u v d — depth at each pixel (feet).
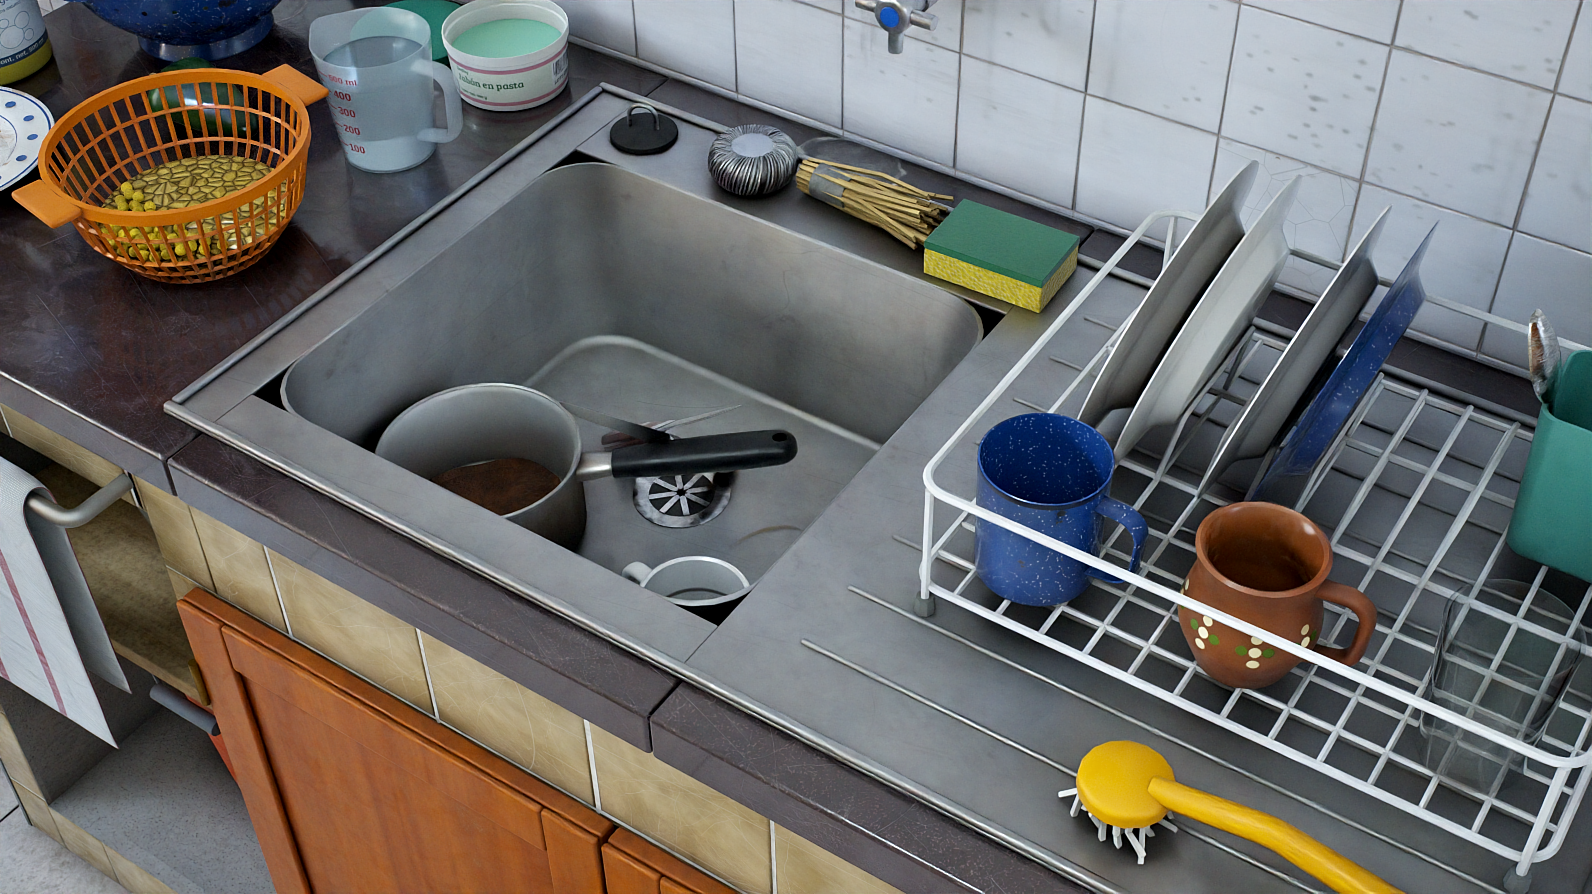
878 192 4.888
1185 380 3.845
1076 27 4.642
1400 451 4.286
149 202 4.901
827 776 3.653
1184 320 3.897
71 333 4.703
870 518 4.156
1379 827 3.529
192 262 4.695
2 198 5.141
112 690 6.936
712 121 5.314
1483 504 4.155
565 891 4.517
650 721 3.774
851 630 3.914
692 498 5.042
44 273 4.888
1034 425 3.848
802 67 5.237
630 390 5.380
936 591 3.886
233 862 6.678
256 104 5.470
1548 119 4.091
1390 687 3.322
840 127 5.288
